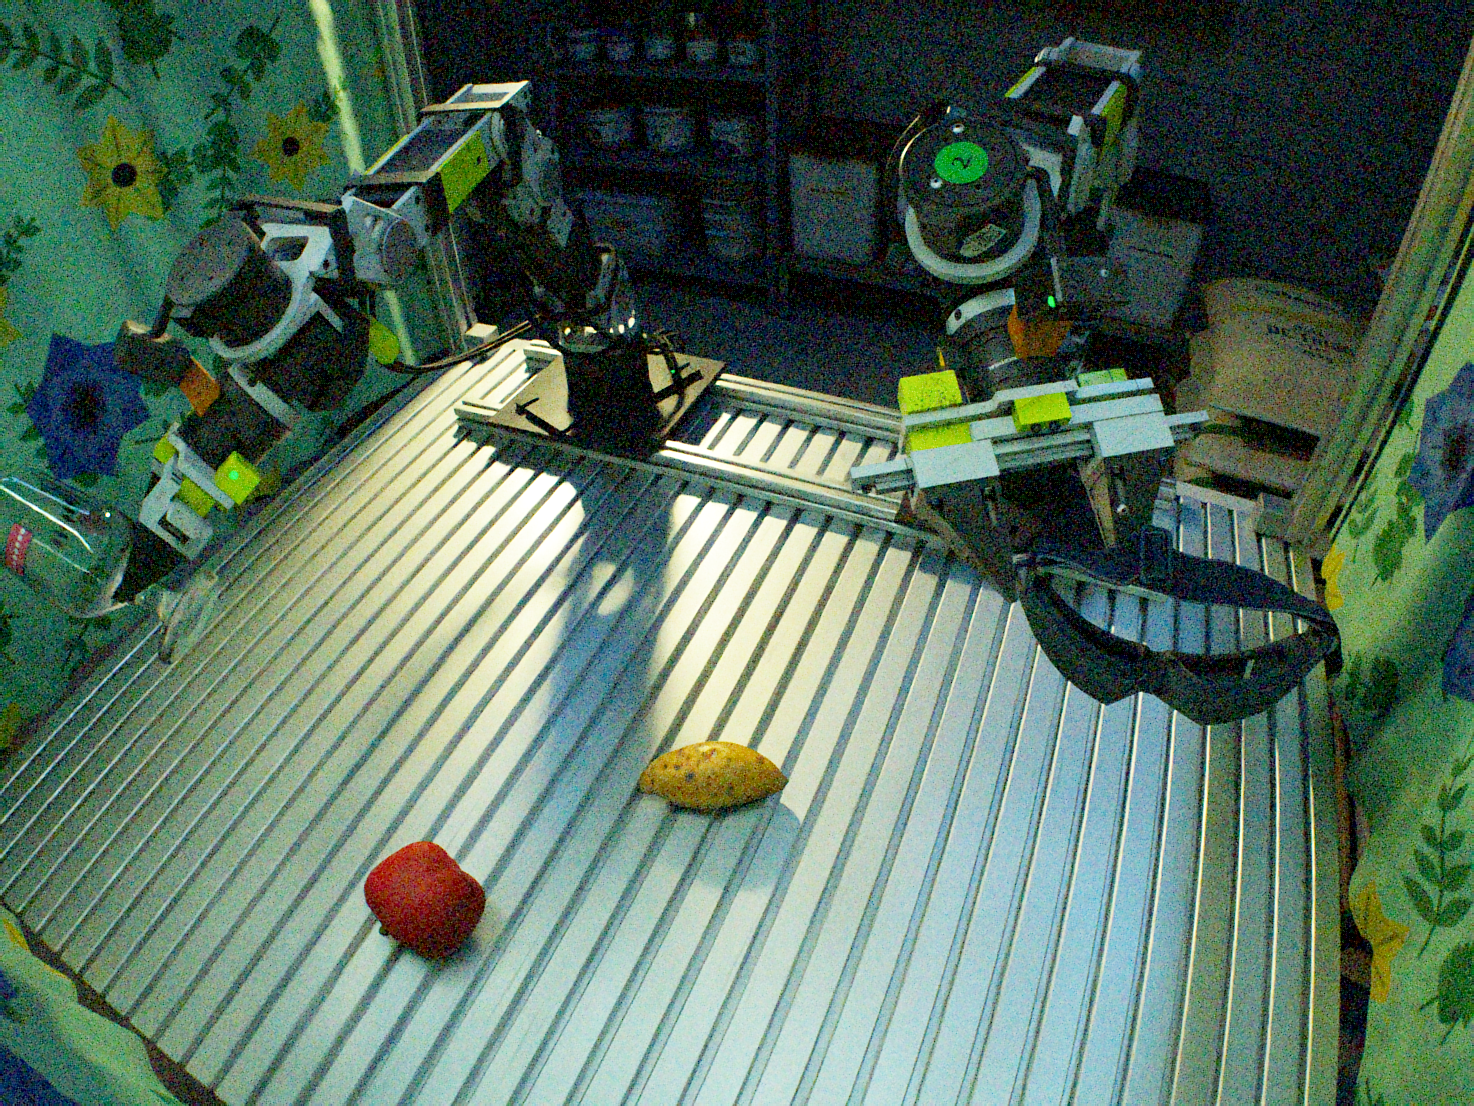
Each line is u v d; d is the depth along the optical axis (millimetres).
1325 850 600
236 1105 463
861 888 605
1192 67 2313
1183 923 567
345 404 1073
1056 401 408
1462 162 553
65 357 666
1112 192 644
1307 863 603
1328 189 2363
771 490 930
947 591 832
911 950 579
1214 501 939
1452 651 521
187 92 686
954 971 565
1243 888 584
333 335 480
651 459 962
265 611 817
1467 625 508
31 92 532
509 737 708
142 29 617
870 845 632
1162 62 2345
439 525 914
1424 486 643
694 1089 506
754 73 2506
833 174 2653
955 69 2648
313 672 758
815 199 2745
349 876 604
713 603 825
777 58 2455
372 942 565
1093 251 669
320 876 603
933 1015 541
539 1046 516
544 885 607
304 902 585
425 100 950
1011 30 2479
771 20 2359
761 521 930
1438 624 567
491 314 3067
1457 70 1915
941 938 573
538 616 813
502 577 853
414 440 1039
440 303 1147
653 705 734
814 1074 513
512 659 774
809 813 662
